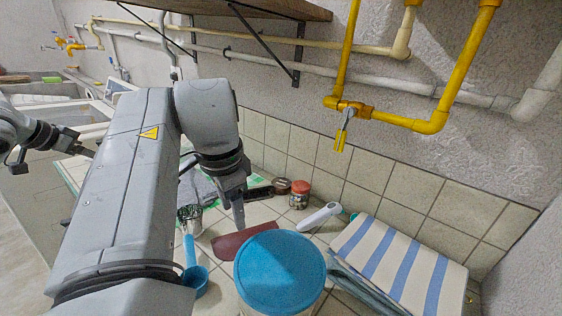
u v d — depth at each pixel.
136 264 0.121
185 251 0.450
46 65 1.913
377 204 0.601
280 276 0.337
